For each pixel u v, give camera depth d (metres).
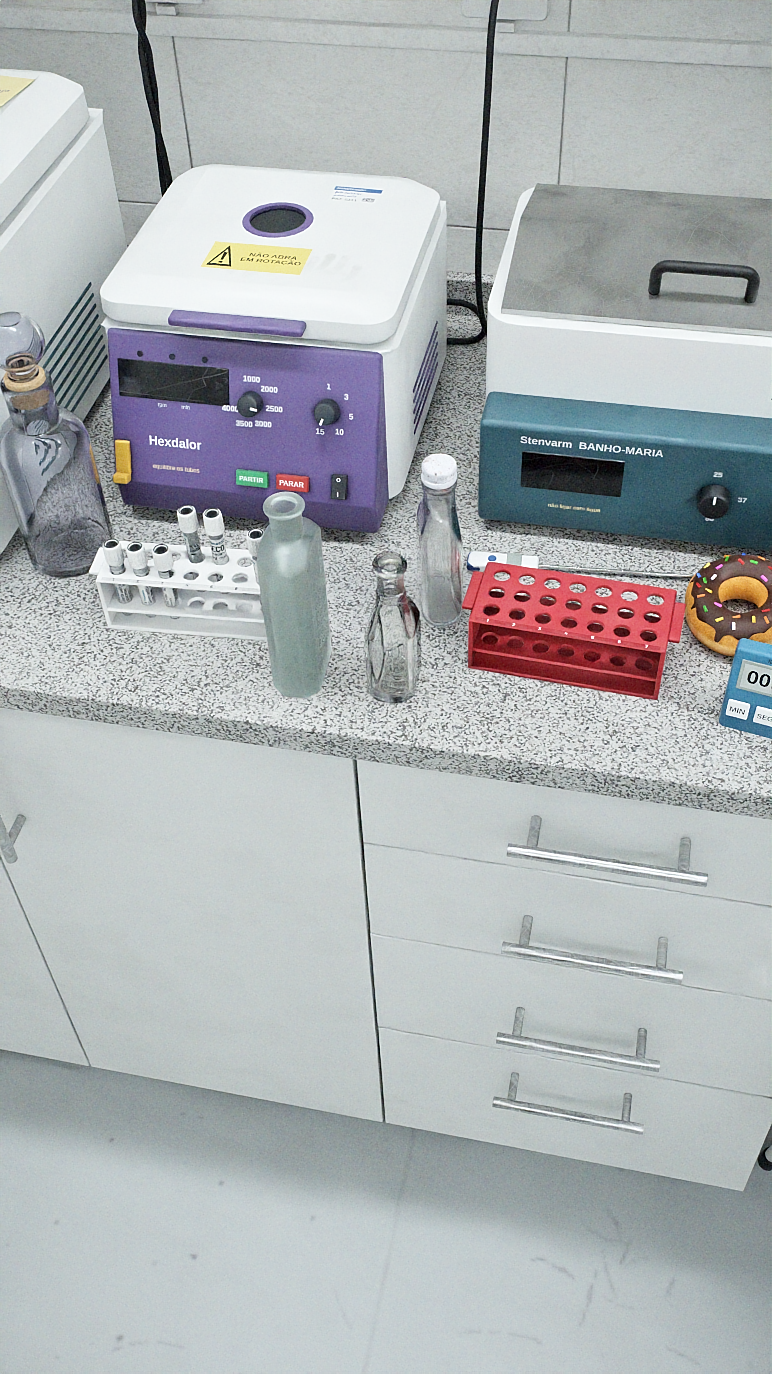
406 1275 1.652
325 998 1.470
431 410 1.367
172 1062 1.682
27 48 1.382
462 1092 1.569
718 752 1.046
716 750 1.047
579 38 1.249
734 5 1.209
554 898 1.231
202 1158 1.763
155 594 1.157
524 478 1.179
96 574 1.132
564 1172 1.733
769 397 1.119
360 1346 1.598
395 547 1.225
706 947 1.237
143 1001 1.572
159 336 1.156
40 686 1.120
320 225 1.191
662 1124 1.520
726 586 1.136
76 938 1.491
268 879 1.313
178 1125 1.795
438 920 1.302
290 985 1.465
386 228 1.186
